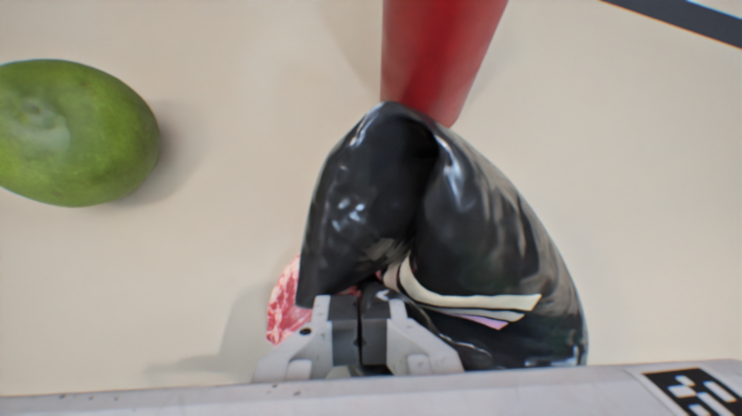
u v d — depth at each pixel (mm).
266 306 179
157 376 167
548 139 218
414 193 132
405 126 112
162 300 178
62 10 238
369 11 247
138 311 176
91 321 174
